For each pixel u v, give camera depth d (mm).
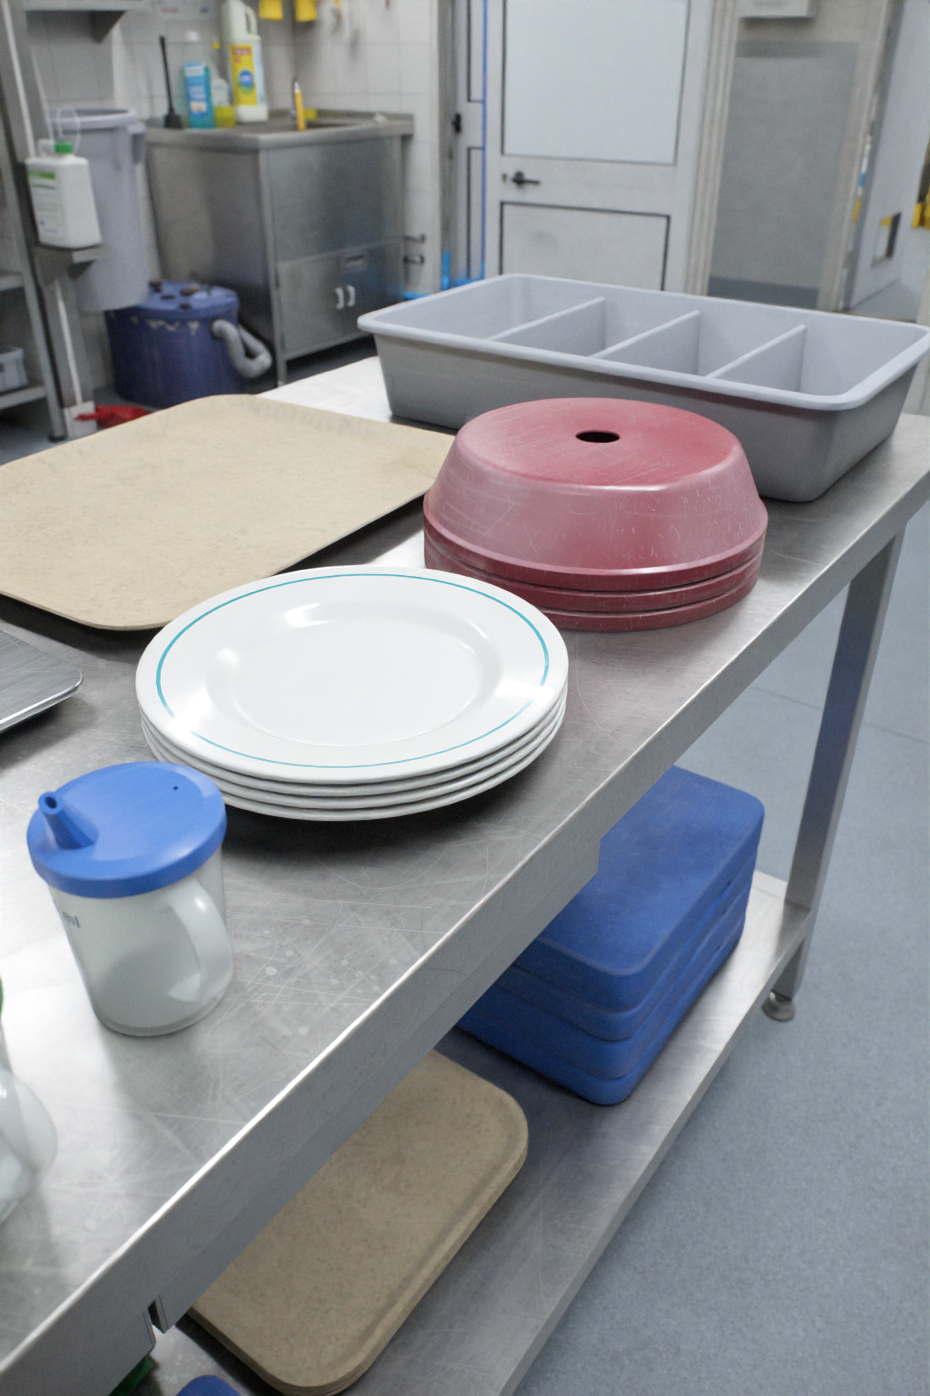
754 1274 1269
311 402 1222
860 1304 1239
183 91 4292
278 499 955
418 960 491
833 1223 1323
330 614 707
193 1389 885
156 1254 390
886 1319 1225
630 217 4034
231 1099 427
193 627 670
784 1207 1341
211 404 1162
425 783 543
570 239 4194
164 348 3986
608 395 1009
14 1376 346
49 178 3331
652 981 1143
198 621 676
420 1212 1073
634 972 1100
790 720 2284
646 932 1141
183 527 902
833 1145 1415
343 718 608
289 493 968
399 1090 1197
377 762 546
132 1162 403
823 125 5177
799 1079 1504
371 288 4598
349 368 1344
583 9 3804
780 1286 1257
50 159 3338
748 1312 1231
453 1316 1009
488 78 4075
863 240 5432
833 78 5068
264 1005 468
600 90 3896
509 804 589
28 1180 397
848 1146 1414
